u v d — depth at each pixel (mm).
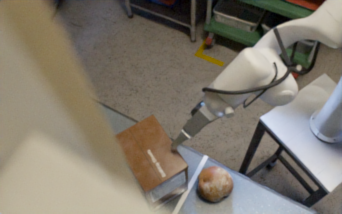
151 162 719
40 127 91
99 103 1056
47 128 94
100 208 74
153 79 2234
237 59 587
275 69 608
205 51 2347
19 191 77
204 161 924
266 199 856
